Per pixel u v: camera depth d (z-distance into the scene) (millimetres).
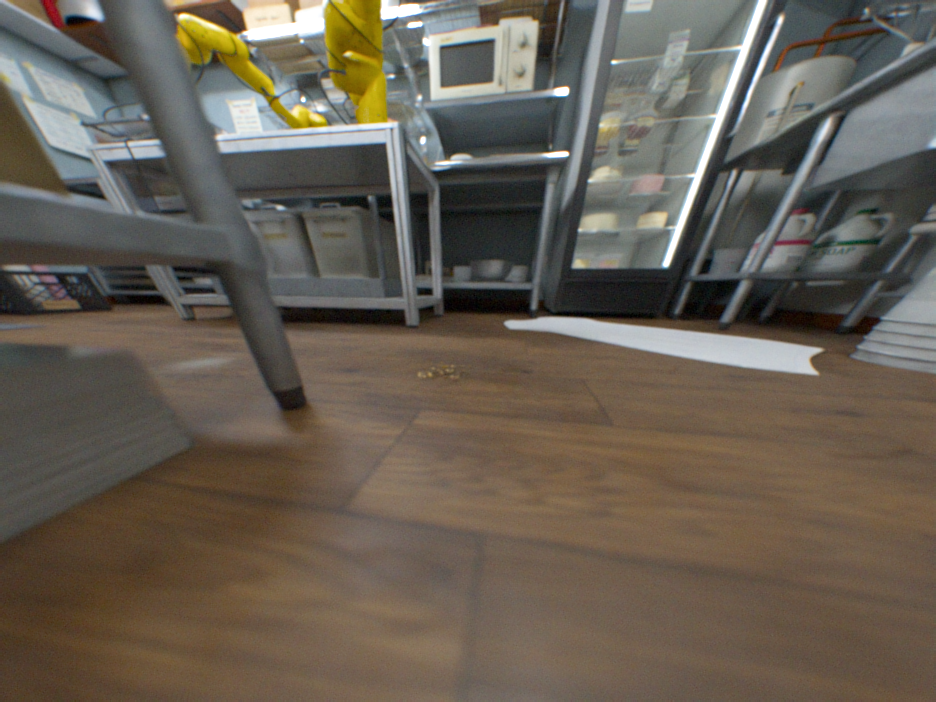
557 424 323
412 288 949
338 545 170
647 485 225
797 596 145
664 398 404
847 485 228
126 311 1519
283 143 787
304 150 802
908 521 193
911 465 255
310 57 1437
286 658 118
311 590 145
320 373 499
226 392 407
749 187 1227
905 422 339
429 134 1654
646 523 189
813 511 201
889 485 228
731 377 504
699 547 172
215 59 1631
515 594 144
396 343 765
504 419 334
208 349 669
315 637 126
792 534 181
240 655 119
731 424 328
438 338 845
